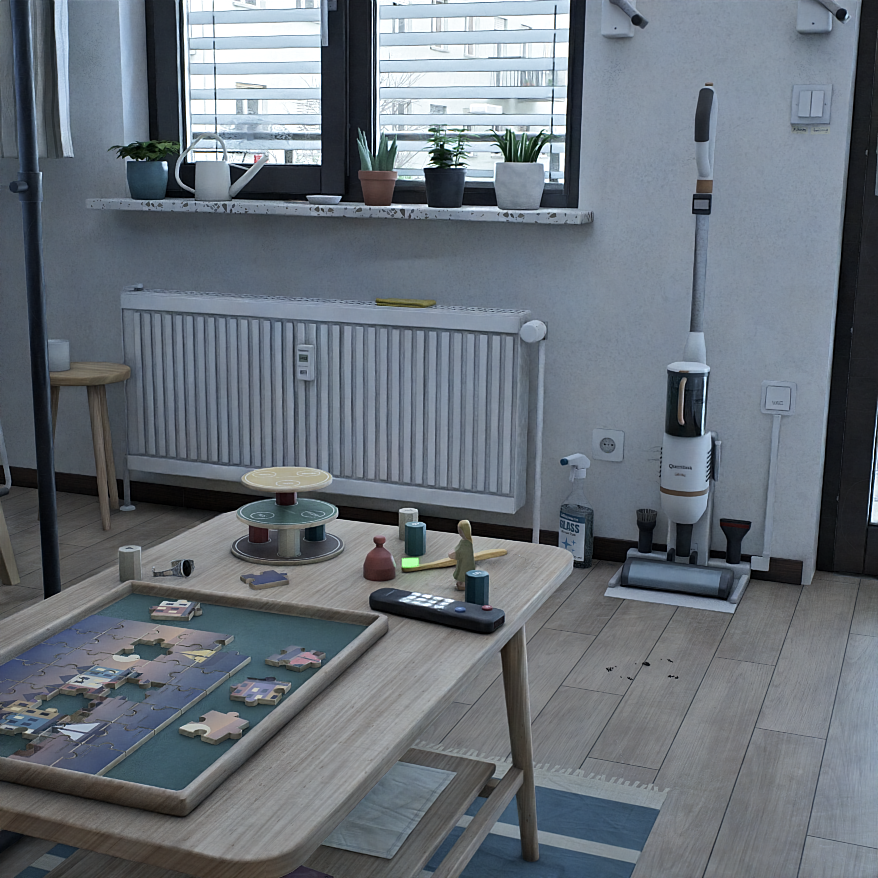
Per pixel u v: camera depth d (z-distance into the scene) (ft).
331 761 3.783
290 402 11.037
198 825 3.413
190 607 4.939
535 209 10.138
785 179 9.610
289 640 4.664
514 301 10.579
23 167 5.758
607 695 8.012
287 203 10.893
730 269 9.889
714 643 8.898
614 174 10.071
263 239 11.316
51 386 11.224
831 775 7.004
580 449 10.624
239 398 11.245
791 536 10.125
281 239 11.251
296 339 10.923
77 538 11.133
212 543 5.888
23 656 4.438
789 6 9.362
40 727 3.893
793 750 7.296
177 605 4.959
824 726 7.611
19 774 3.606
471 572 5.072
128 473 11.987
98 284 12.046
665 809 6.615
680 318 10.105
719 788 6.843
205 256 11.565
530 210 10.074
